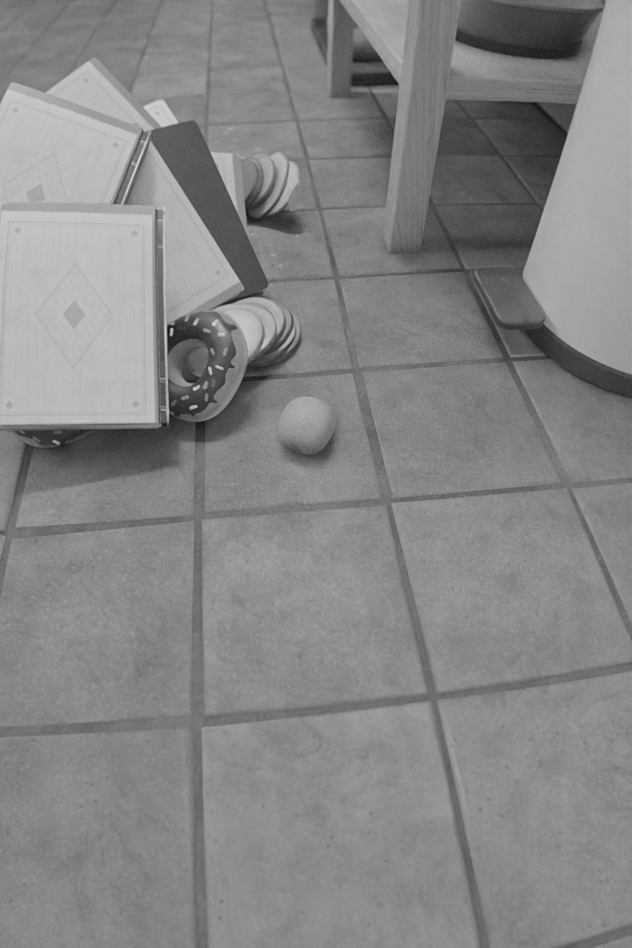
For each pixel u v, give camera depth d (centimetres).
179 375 50.0
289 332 55.0
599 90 40.0
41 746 34.1
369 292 62.1
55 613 39.7
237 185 60.8
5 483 46.6
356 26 117.7
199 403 47.2
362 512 44.6
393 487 46.3
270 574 41.4
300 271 64.5
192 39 124.7
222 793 32.7
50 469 47.6
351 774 33.3
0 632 38.8
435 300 61.2
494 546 42.7
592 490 45.9
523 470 47.2
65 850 30.5
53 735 34.7
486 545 42.8
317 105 96.1
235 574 41.5
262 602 40.1
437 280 63.4
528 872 29.7
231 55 115.4
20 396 42.8
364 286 62.8
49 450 48.8
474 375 54.2
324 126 90.2
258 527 43.9
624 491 45.8
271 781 33.1
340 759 33.8
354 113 93.8
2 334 43.2
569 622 39.0
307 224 70.7
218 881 29.8
